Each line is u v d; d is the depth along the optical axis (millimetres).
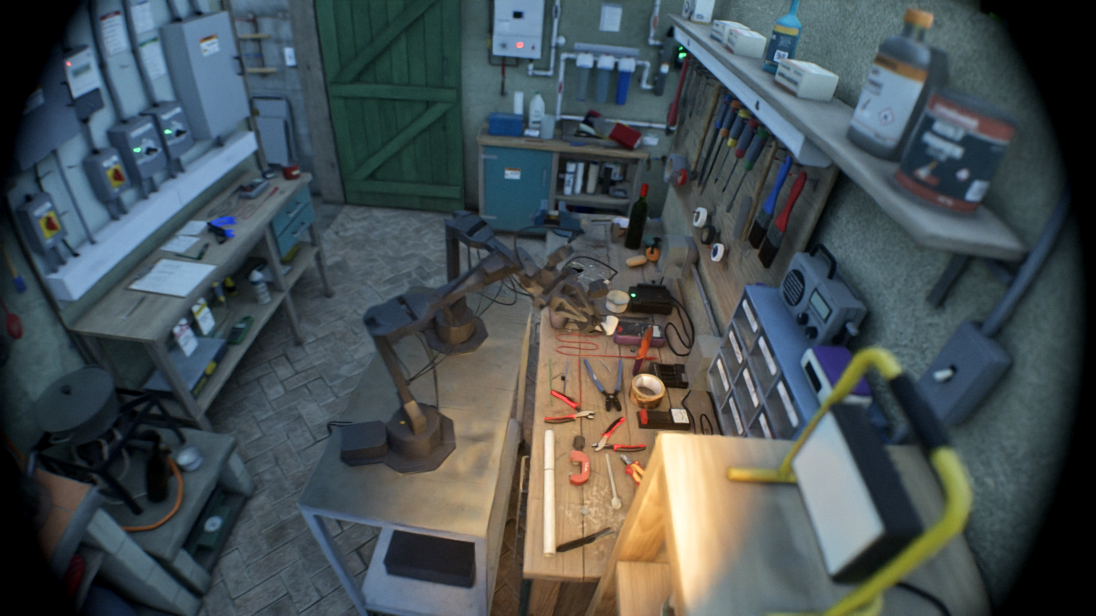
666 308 1778
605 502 1207
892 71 595
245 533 1918
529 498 1202
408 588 1623
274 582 1780
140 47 1697
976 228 496
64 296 1481
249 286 2562
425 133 3699
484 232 1317
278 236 2404
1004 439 507
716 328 1489
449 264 1413
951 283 613
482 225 1361
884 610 470
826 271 857
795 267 904
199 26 1902
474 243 1292
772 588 492
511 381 1467
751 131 1135
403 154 3817
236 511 1952
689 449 630
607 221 2342
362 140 3756
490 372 1490
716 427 1414
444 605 1589
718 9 1704
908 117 598
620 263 2064
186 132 1978
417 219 4033
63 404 1346
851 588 491
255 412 2405
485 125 3592
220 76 2111
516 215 3744
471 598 1615
